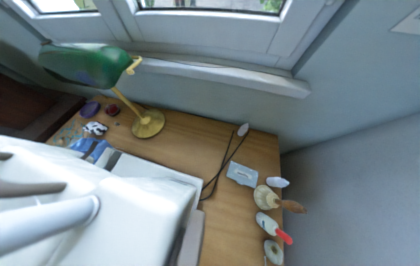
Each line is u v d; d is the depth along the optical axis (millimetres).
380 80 169
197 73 240
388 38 127
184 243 82
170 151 399
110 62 169
